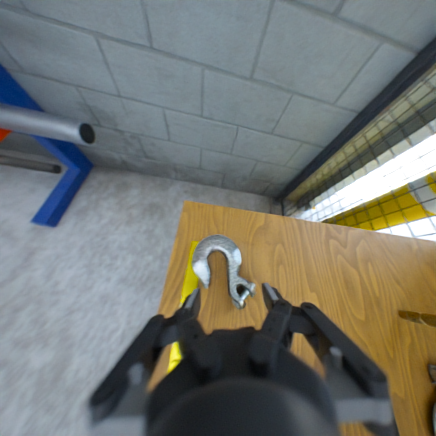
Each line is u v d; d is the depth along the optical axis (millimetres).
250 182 1229
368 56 517
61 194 972
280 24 469
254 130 805
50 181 1069
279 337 82
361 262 296
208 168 1113
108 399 63
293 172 1079
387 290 281
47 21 504
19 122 585
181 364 77
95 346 770
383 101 589
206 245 233
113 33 516
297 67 558
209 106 710
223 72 590
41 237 919
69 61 598
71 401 682
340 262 286
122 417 62
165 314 200
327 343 85
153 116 779
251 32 488
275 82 605
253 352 71
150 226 1077
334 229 317
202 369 66
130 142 950
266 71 576
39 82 676
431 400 220
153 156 1045
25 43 559
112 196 1113
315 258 279
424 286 302
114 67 603
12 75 659
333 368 74
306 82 597
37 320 768
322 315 102
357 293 267
